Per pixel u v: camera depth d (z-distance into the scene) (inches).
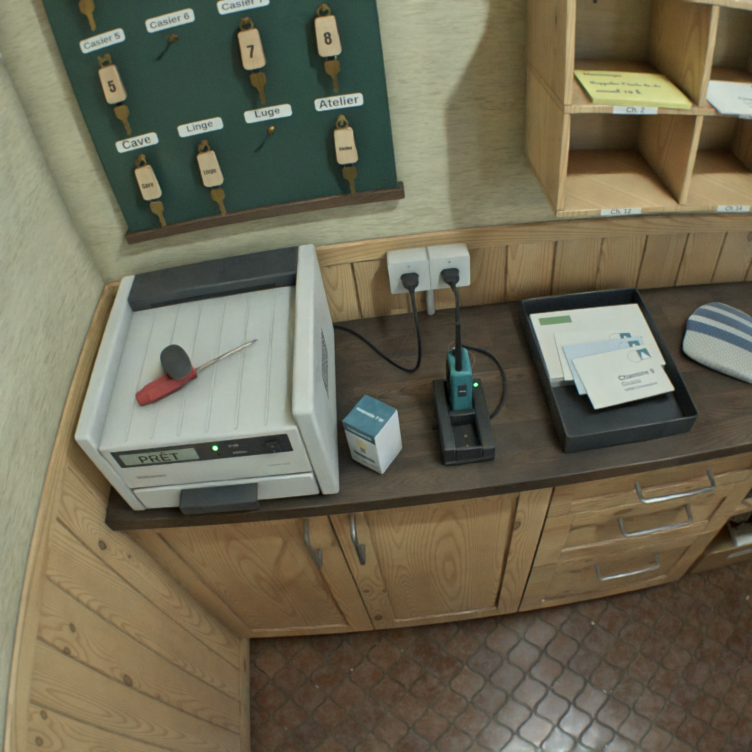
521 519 44.63
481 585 55.90
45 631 29.12
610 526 48.31
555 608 66.55
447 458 38.70
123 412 34.93
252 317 38.80
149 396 34.30
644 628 63.19
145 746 36.97
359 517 42.25
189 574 49.02
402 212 41.37
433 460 39.94
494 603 60.68
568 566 53.64
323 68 31.82
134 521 39.19
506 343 45.66
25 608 27.54
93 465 38.91
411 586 54.47
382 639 66.70
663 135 32.66
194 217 39.22
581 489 42.51
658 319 45.69
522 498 42.00
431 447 40.59
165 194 37.48
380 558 48.84
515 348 45.26
